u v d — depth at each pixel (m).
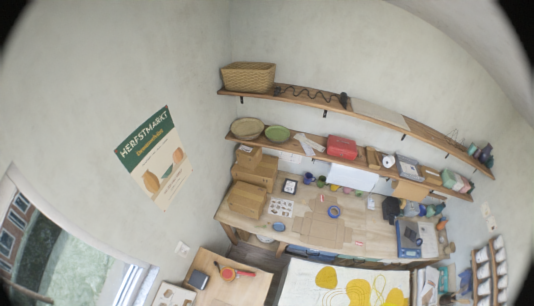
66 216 0.213
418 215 1.152
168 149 0.651
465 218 0.699
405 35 0.465
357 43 0.639
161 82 0.504
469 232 0.585
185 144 0.764
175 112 0.636
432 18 0.246
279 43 0.794
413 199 1.010
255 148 1.276
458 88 0.443
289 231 1.182
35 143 0.108
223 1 0.607
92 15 0.128
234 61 0.956
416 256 0.854
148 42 0.367
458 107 0.516
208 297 0.840
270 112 1.180
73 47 0.132
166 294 0.657
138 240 0.525
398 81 0.677
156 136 0.564
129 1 0.205
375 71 0.708
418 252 0.865
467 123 0.521
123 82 0.346
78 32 0.121
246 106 1.203
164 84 0.522
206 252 1.073
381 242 1.043
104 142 0.341
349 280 0.979
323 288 0.964
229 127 1.210
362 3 0.454
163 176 0.652
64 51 0.112
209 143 0.990
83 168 0.277
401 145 0.956
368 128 0.989
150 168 0.566
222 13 0.655
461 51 0.277
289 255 1.831
